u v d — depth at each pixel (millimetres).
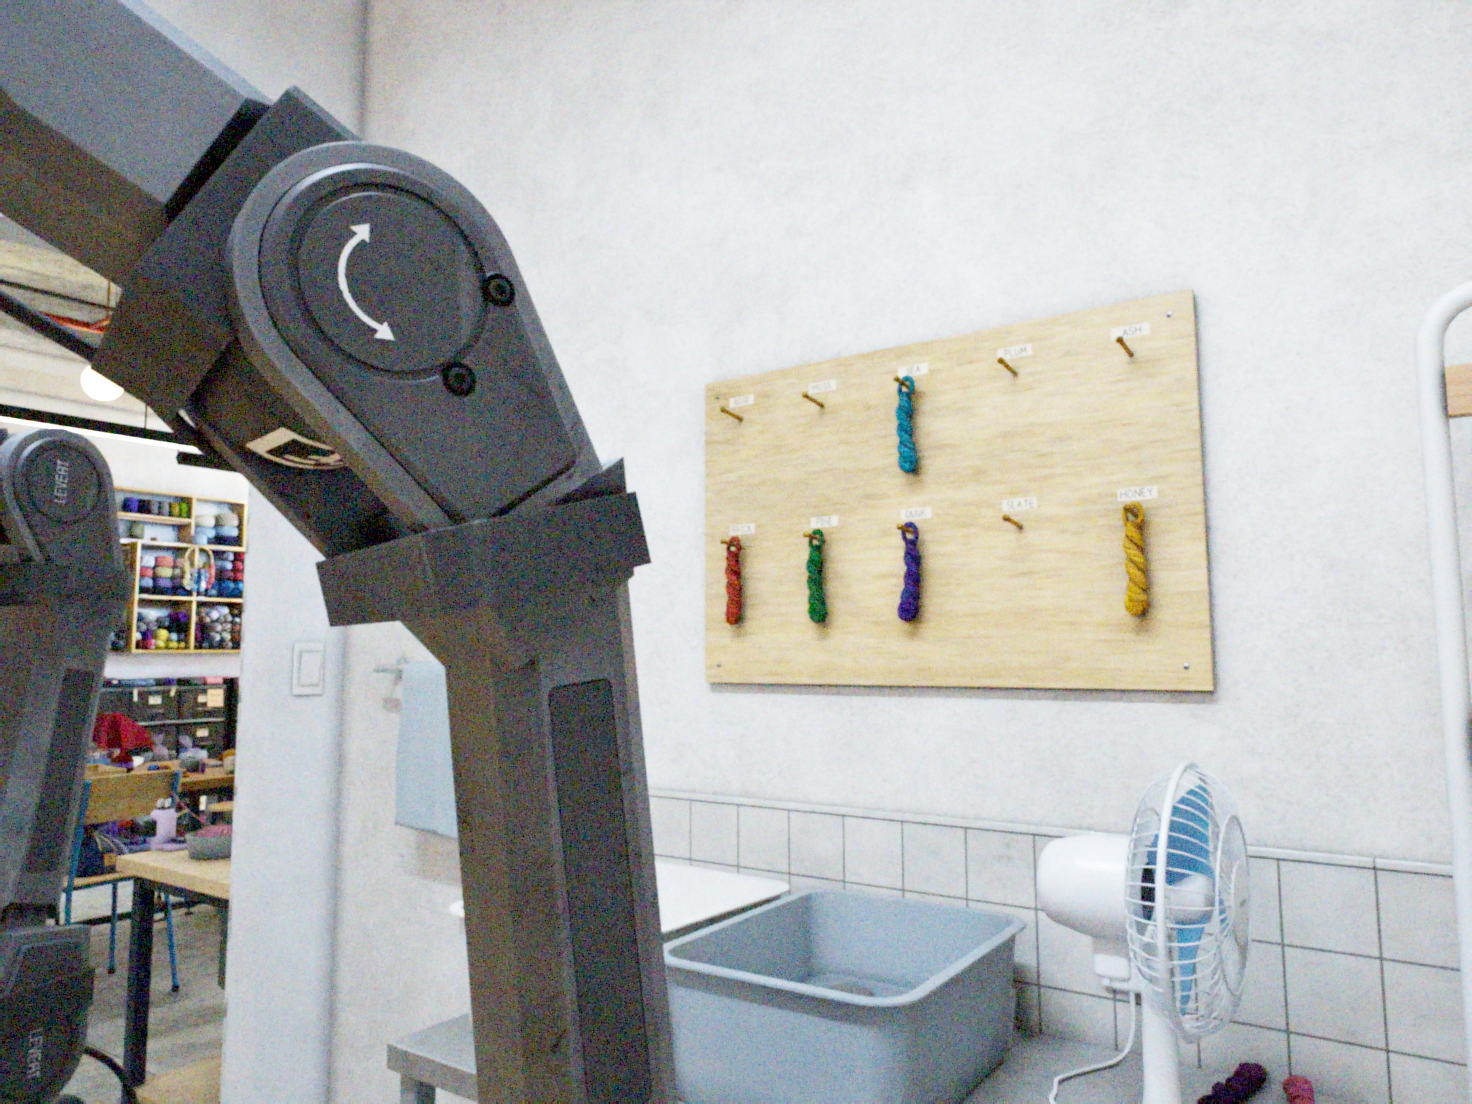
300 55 2374
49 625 537
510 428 227
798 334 1700
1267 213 1297
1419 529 1176
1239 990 986
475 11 2277
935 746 1499
